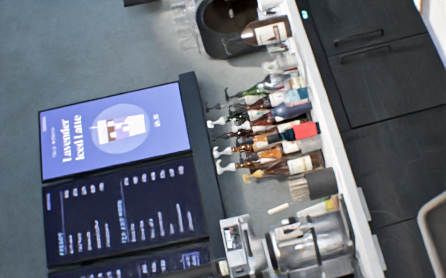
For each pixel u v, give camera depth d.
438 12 1.328
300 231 2.793
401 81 2.884
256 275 2.741
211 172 3.569
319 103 2.857
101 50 4.267
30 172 3.877
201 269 2.808
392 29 3.035
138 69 4.137
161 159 3.780
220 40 3.897
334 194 2.952
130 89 4.067
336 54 3.015
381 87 2.884
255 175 3.301
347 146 2.766
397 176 2.659
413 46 2.968
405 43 2.984
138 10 4.394
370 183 2.664
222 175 3.667
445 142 2.700
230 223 2.847
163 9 4.362
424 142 2.716
